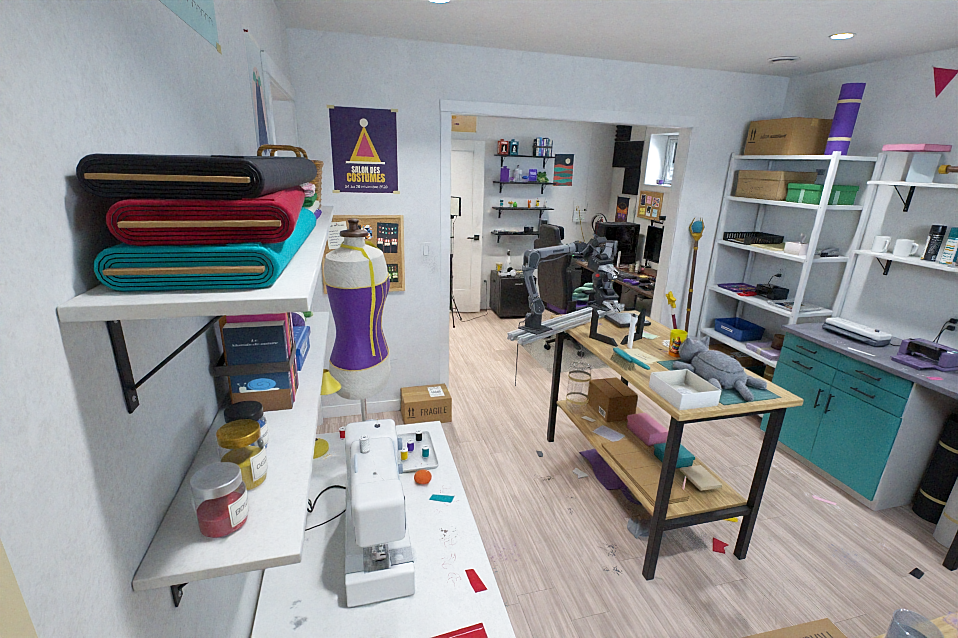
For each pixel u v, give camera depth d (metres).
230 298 0.515
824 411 2.826
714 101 3.445
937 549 2.415
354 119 2.867
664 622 1.978
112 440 0.565
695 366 2.179
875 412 2.579
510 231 5.782
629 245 5.433
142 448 0.640
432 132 3.008
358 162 2.950
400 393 3.543
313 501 1.524
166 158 0.513
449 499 1.551
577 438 3.288
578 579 2.169
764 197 3.385
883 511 2.676
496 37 2.694
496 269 5.876
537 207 5.766
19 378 0.416
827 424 2.849
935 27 2.246
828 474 2.928
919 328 2.816
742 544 2.278
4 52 0.421
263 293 0.538
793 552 2.365
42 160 0.465
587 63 3.122
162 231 0.520
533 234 5.777
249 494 0.744
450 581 1.251
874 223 3.026
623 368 2.231
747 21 2.252
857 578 2.225
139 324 0.652
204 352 0.920
